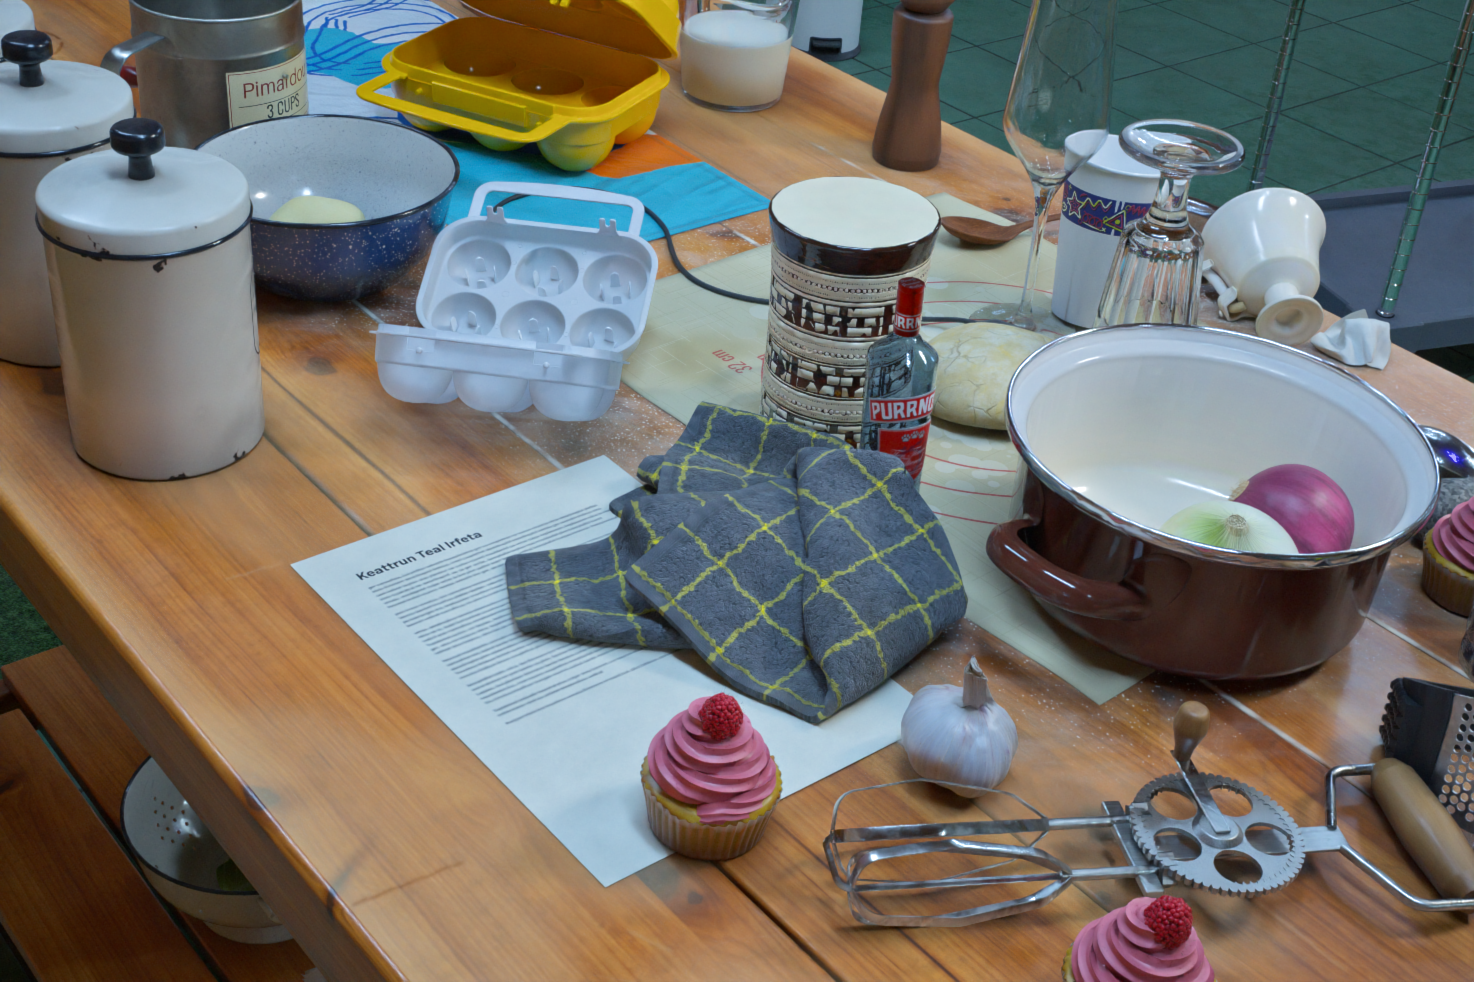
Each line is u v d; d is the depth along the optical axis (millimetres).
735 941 838
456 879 857
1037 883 881
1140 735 975
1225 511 997
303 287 1260
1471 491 1128
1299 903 882
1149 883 856
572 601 1017
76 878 1770
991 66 4334
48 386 1184
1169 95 4259
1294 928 868
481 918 839
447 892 850
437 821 887
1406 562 1126
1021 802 882
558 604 1012
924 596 1003
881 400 1055
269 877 896
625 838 886
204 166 1080
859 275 1086
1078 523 986
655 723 955
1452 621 1079
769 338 1152
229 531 1069
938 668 1010
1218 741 976
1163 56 4469
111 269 1028
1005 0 4728
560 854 875
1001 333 1242
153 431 1085
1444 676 1035
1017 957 842
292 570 1042
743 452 1146
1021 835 907
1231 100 4260
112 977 1675
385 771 913
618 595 1028
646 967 822
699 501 1047
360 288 1275
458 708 955
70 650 1277
